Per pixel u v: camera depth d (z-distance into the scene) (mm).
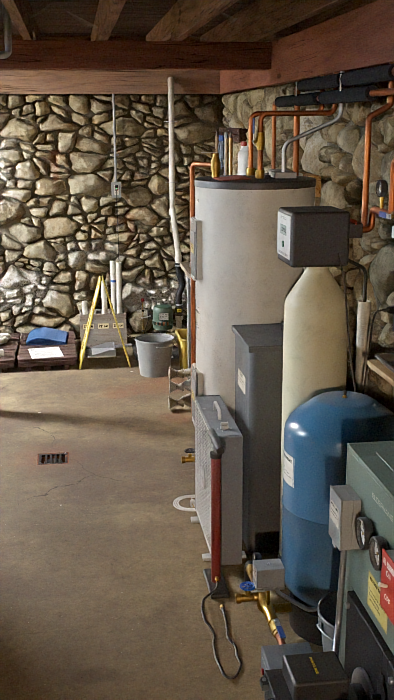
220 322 3721
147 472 4319
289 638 2929
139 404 5357
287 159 4921
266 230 3578
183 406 5230
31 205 6734
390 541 1861
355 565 2110
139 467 4382
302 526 2796
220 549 3226
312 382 3068
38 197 6782
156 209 6884
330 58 3855
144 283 7001
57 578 3321
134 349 6651
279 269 3631
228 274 3650
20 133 6584
